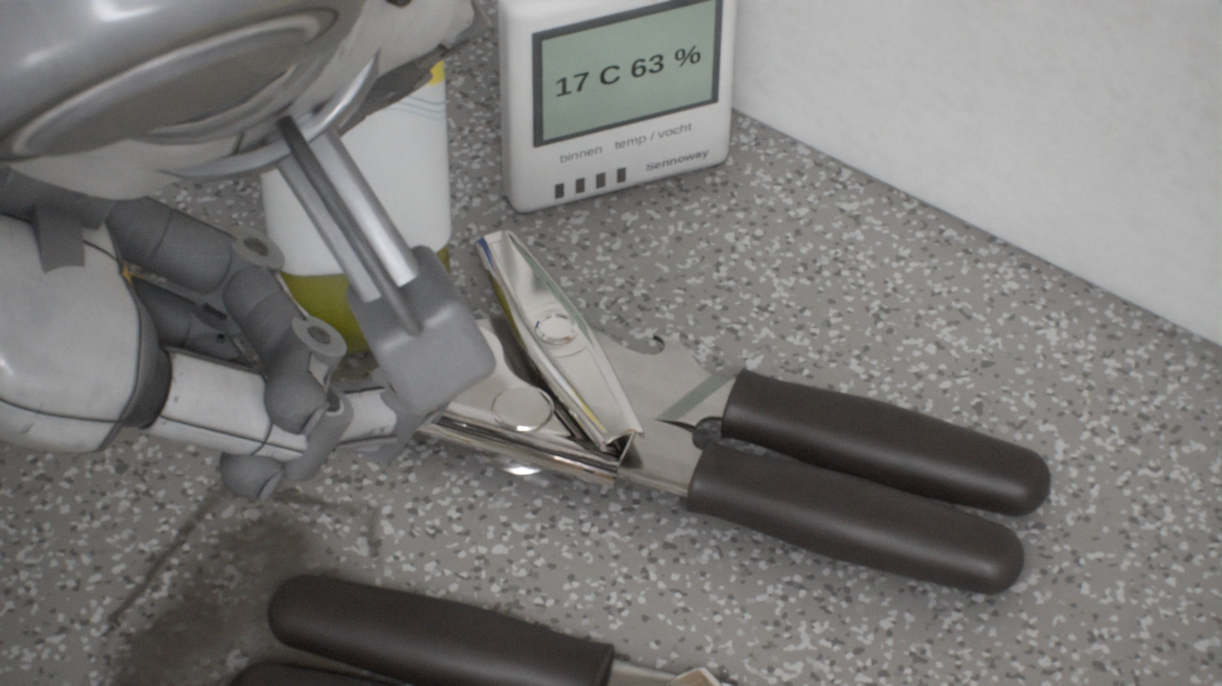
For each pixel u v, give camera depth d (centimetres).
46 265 66.0
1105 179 84.3
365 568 78.5
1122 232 85.2
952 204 89.1
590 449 79.8
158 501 80.2
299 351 70.8
